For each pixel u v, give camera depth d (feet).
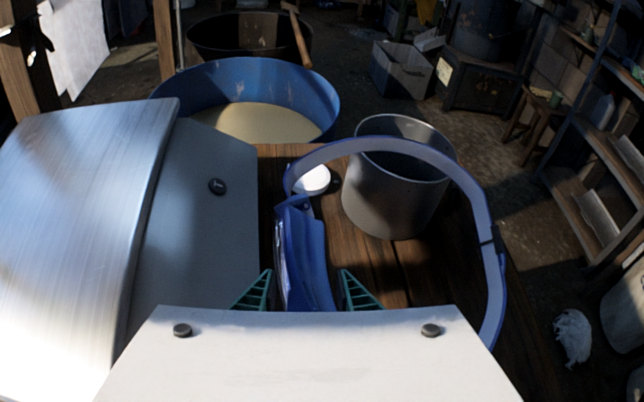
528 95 5.591
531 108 6.927
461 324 0.305
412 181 0.962
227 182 1.039
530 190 5.608
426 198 1.026
